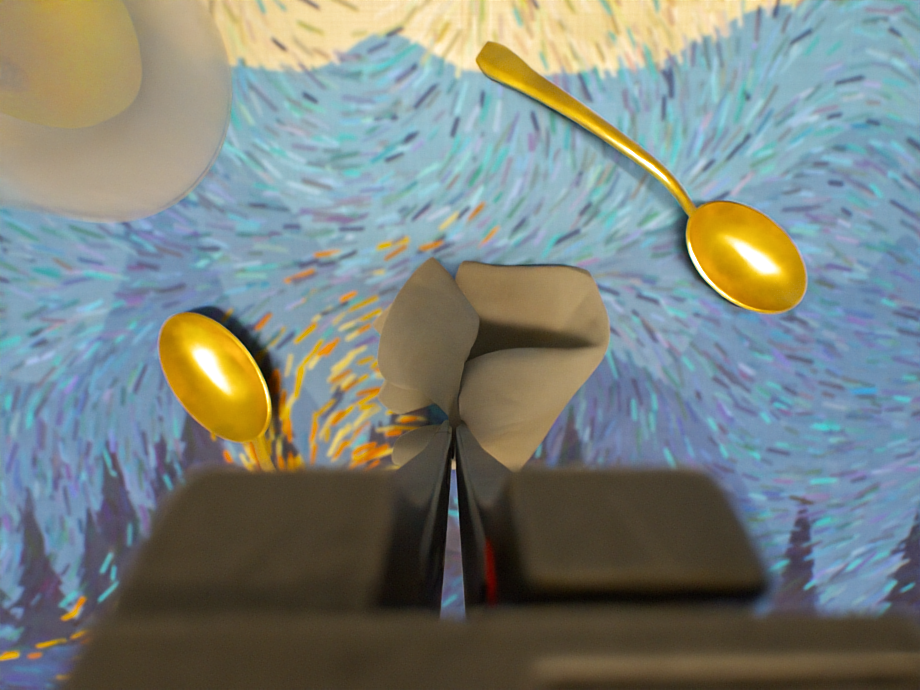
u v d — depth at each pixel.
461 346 0.160
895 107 0.240
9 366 0.240
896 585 0.281
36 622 0.261
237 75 0.225
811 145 0.241
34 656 0.264
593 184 0.239
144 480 0.252
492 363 0.167
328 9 0.222
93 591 0.260
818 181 0.243
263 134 0.229
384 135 0.231
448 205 0.237
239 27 0.222
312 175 0.233
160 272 0.236
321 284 0.241
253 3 0.220
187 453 0.251
